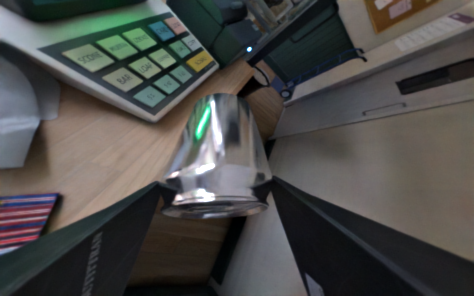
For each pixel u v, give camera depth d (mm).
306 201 58
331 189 928
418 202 645
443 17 1405
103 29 194
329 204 55
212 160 64
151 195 70
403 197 687
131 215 55
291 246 67
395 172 776
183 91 275
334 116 1485
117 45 199
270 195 1213
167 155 252
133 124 233
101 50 190
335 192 899
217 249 1119
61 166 174
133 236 56
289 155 1416
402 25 1567
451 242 523
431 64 1181
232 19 304
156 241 899
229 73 414
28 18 147
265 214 1112
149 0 248
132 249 56
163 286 861
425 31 1425
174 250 946
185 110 297
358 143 1035
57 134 179
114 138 213
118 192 200
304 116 1845
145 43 227
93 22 187
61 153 177
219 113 100
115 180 201
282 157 1463
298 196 62
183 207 71
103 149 202
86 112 201
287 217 70
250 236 1061
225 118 95
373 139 985
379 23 1597
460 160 653
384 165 832
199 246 1045
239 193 59
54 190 166
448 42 1197
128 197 59
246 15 347
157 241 902
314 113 1750
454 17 1308
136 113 219
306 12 330
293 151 1420
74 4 166
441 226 561
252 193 63
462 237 516
